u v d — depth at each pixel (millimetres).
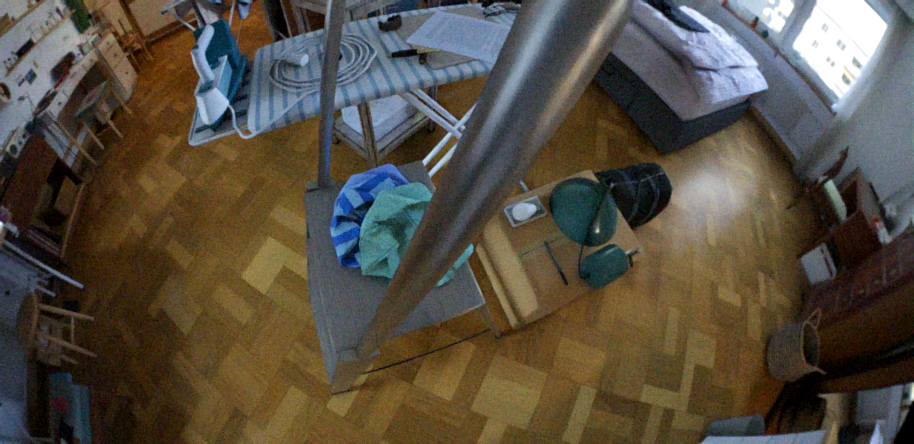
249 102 558
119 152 1816
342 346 412
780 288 963
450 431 902
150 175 1643
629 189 1096
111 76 1974
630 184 1106
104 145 1898
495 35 667
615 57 1686
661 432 754
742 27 1740
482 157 80
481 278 1243
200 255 1318
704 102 1120
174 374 972
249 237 1376
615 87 1774
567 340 1064
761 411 605
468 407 951
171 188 1569
